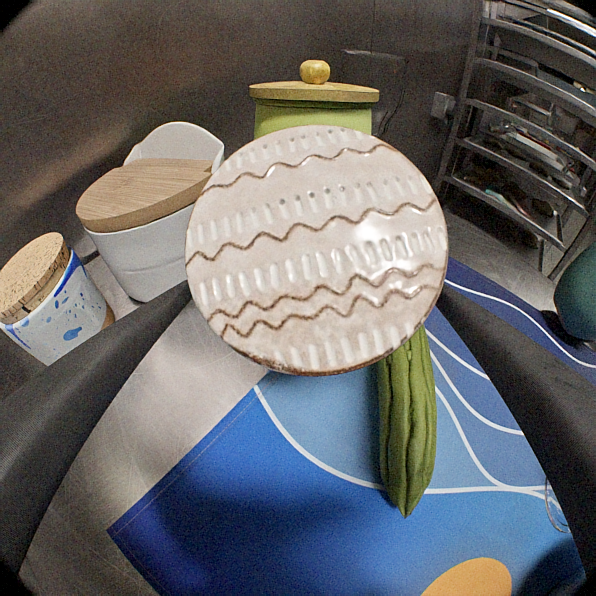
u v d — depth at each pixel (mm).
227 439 140
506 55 614
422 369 134
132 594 62
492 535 89
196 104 243
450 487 117
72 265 137
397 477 104
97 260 248
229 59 227
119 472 117
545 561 60
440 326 197
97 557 73
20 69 73
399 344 80
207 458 131
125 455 125
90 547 76
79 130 165
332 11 246
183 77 209
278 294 84
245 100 283
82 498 98
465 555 84
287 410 154
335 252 84
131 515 99
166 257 168
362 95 143
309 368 81
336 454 136
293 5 210
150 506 106
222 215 90
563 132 3628
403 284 81
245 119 304
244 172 91
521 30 312
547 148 1272
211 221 91
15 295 98
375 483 124
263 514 112
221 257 88
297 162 90
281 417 151
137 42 144
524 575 60
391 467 109
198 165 170
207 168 166
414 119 605
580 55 220
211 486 120
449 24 410
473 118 987
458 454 130
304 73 155
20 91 88
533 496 99
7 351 158
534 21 454
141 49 153
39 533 66
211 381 166
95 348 50
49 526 74
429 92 571
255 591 79
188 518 105
